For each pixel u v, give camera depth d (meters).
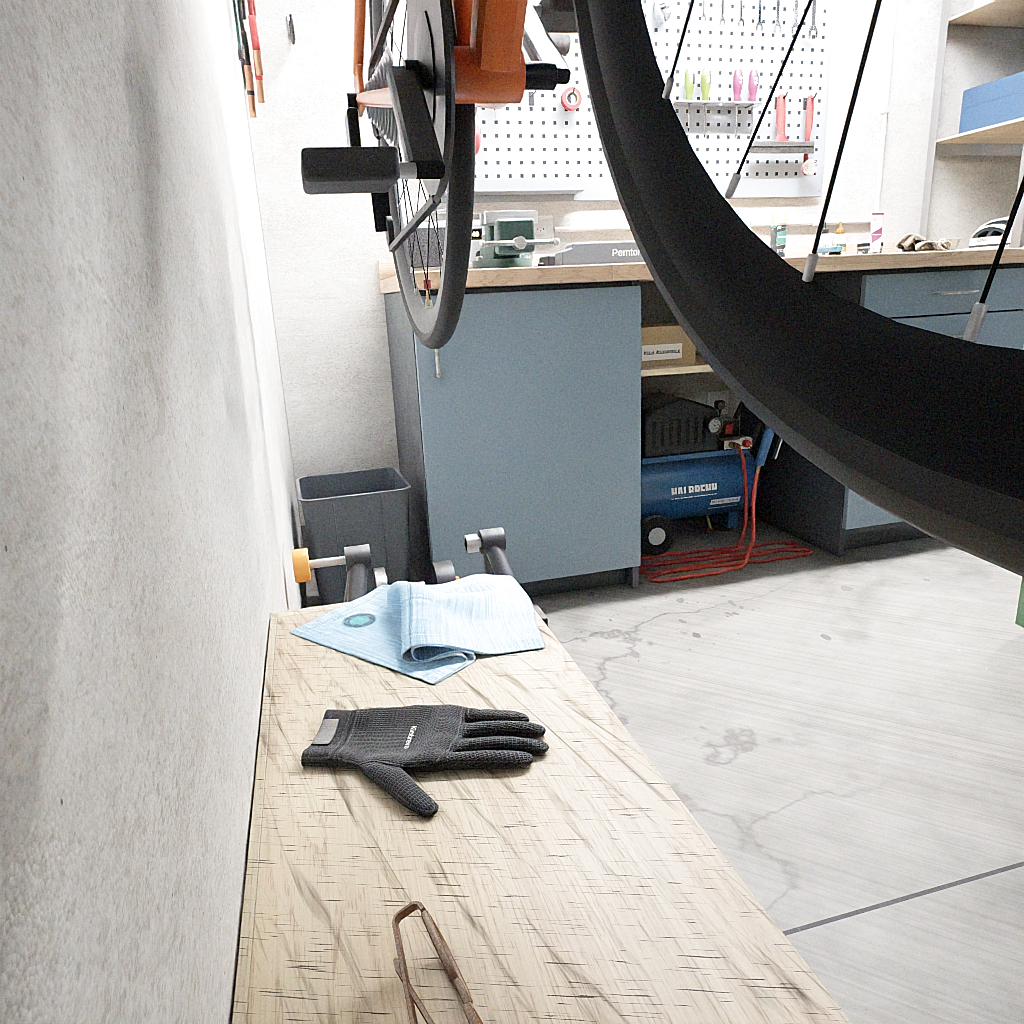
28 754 0.199
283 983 0.429
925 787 1.257
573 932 0.454
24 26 0.267
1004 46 2.662
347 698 0.734
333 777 0.613
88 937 0.225
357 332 2.325
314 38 2.092
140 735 0.306
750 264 0.303
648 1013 0.401
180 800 0.361
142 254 0.426
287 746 0.659
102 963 0.234
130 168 0.422
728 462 2.467
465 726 0.658
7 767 0.186
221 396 0.720
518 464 1.939
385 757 0.617
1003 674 1.597
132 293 0.389
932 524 0.219
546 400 1.915
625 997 0.410
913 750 1.356
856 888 1.056
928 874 1.074
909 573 2.163
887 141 2.636
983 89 2.502
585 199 2.389
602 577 2.166
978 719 1.441
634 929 0.454
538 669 0.773
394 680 0.765
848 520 2.268
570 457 1.973
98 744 0.254
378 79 0.983
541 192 2.302
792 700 1.537
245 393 0.987
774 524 2.629
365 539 1.876
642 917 0.462
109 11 0.416
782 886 1.065
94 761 0.249
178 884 0.338
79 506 0.264
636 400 1.981
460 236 0.830
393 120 0.991
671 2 2.304
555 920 0.463
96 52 0.373
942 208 2.764
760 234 2.598
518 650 0.810
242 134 1.723
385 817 0.562
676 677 1.649
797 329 0.274
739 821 1.198
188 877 0.359
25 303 0.236
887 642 1.761
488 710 0.676
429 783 0.599
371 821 0.559
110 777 0.263
